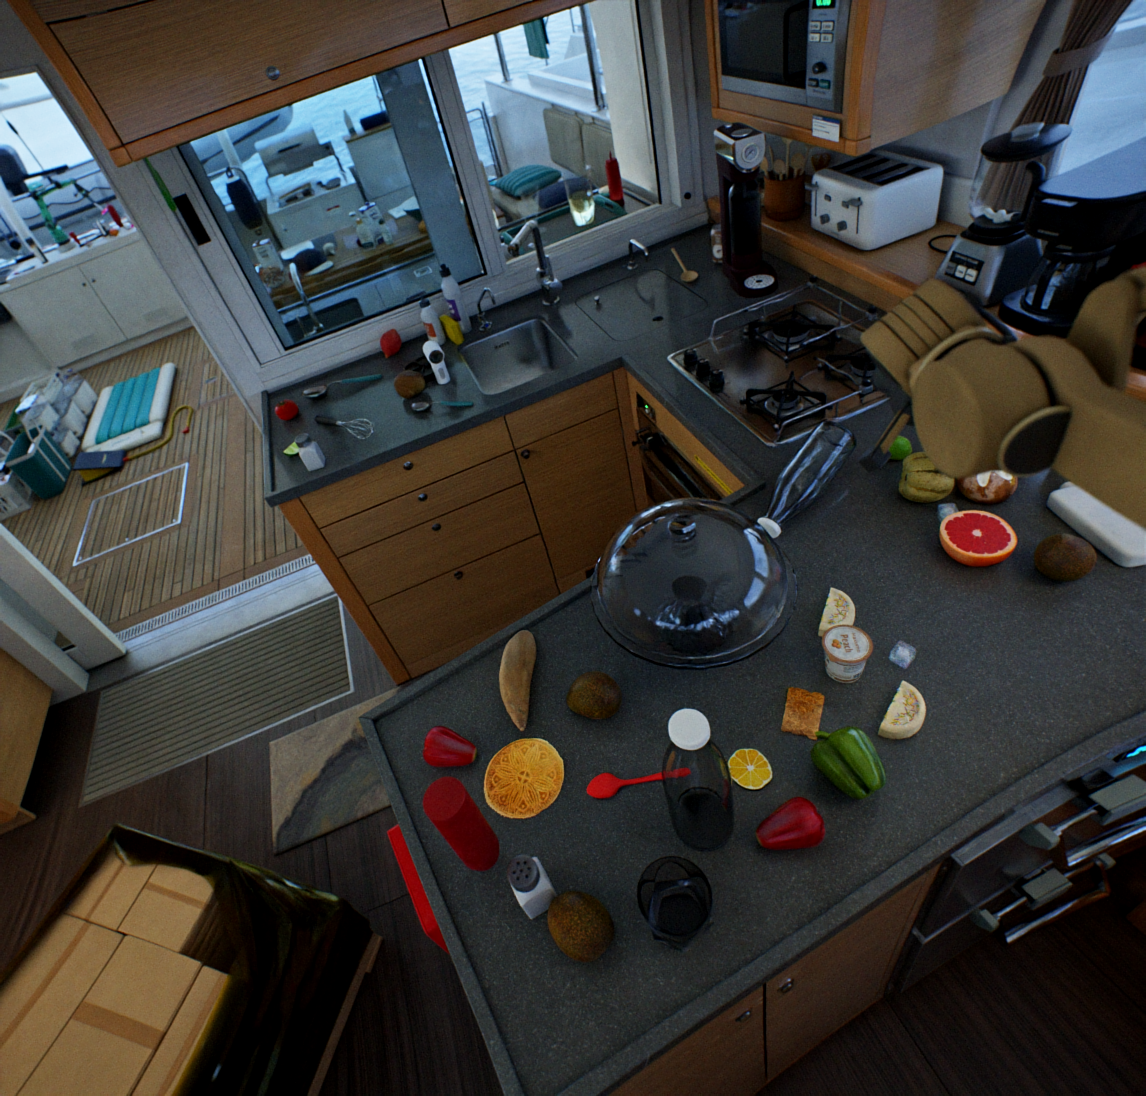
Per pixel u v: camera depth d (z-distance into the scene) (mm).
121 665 2790
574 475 2039
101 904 1540
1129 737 850
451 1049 1544
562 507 2102
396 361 2175
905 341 506
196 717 2487
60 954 1479
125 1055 1308
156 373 4856
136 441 4214
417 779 1068
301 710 2389
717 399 1583
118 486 3933
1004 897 1201
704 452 1557
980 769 870
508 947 860
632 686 1092
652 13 1949
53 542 3660
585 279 2268
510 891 911
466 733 1106
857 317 1701
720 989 759
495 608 2284
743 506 1322
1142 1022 1383
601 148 3884
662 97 2097
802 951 768
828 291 1717
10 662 2504
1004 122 1650
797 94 1639
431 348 1903
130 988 1387
